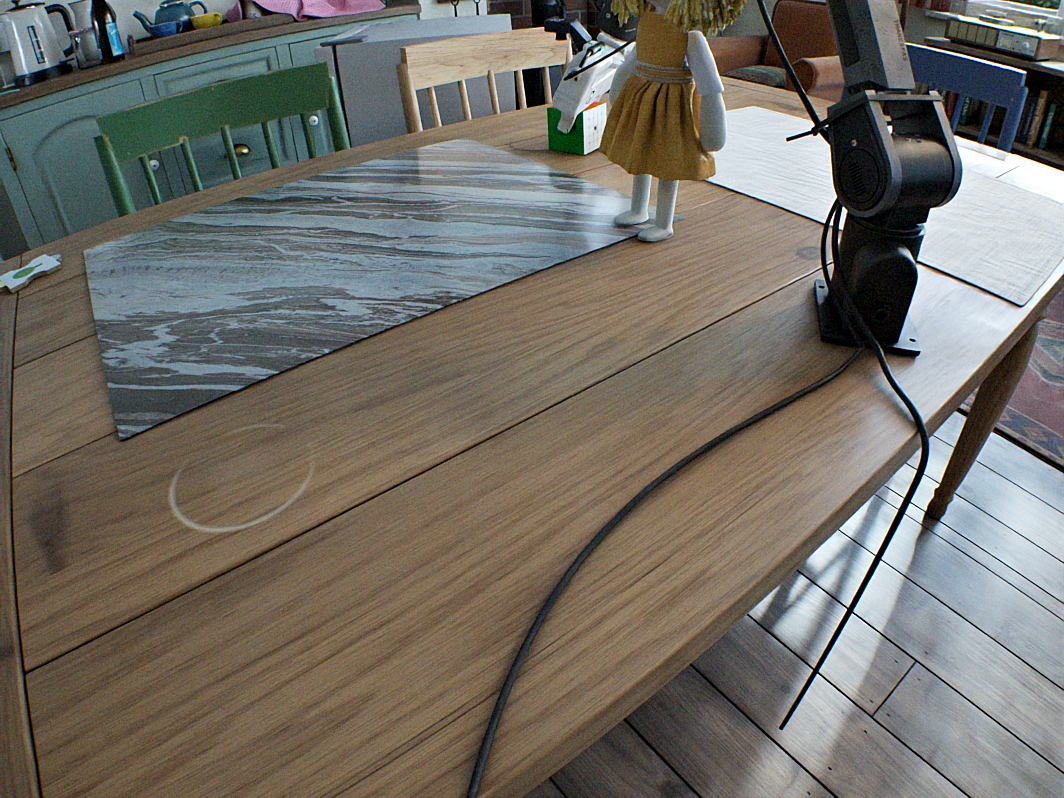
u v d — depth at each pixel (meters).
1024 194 0.766
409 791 0.233
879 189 0.410
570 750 0.262
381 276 0.582
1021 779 0.815
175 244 0.682
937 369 0.445
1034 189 0.795
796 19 2.731
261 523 0.348
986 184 0.790
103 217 1.688
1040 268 0.579
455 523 0.346
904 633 1.058
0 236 1.834
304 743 0.248
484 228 0.662
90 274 0.636
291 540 0.339
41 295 0.609
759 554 0.321
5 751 0.231
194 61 1.634
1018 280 0.556
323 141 2.015
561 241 0.628
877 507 1.305
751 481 0.363
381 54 1.315
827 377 0.431
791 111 1.093
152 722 0.251
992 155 0.923
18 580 0.311
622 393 0.433
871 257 0.433
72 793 0.221
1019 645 1.006
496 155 0.873
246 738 0.248
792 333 0.488
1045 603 1.068
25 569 0.317
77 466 0.388
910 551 1.204
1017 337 0.519
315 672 0.275
